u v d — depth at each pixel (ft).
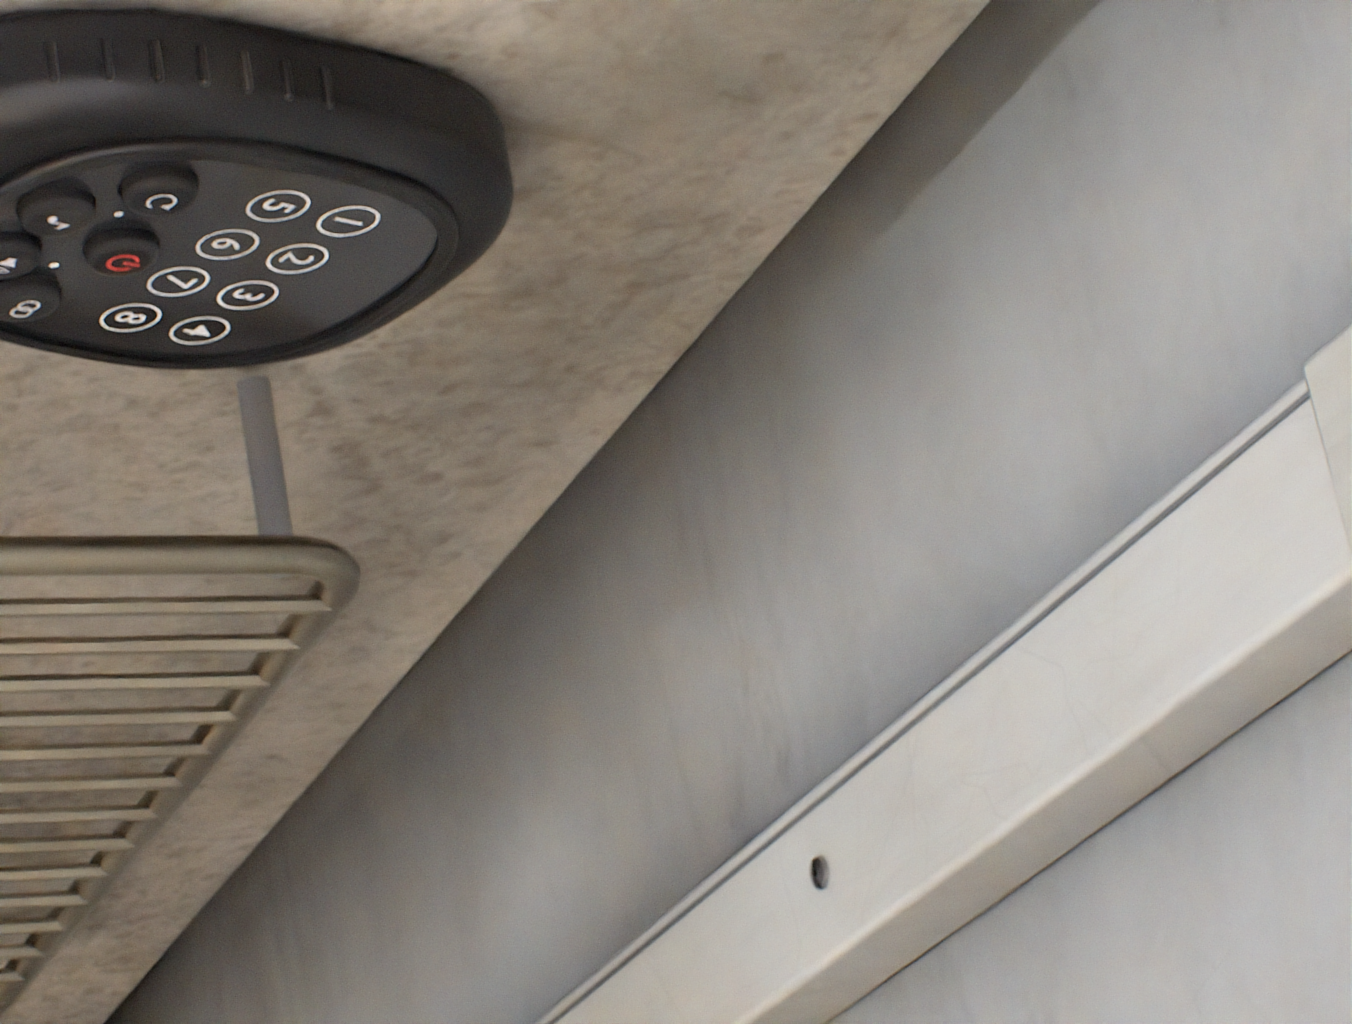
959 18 1.538
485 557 1.998
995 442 1.666
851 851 1.680
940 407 1.711
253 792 2.289
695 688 1.952
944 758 1.602
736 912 1.788
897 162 1.747
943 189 1.707
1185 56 1.522
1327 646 1.403
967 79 1.686
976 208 1.679
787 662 1.855
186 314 1.544
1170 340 1.535
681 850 1.969
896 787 1.641
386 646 2.096
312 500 1.884
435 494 1.906
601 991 1.934
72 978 2.589
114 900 2.441
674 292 1.734
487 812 2.215
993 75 1.664
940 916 1.664
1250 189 1.481
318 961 2.489
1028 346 1.639
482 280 1.686
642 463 2.010
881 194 1.761
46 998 2.623
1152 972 1.551
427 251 1.531
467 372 1.775
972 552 1.686
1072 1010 1.610
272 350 1.591
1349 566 1.333
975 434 1.682
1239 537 1.395
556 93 1.536
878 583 1.767
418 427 1.824
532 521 1.963
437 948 2.291
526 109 1.544
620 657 2.038
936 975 1.719
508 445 1.864
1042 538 1.630
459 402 1.805
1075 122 1.601
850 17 1.521
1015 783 1.547
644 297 1.733
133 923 2.495
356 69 1.455
